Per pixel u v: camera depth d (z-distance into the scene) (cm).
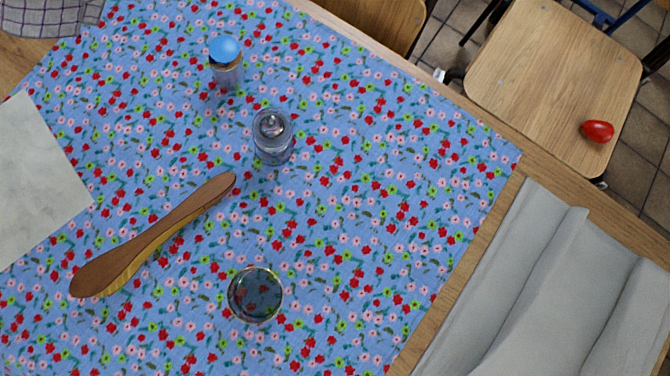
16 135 71.7
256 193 68.3
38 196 68.7
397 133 70.6
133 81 74.2
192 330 62.6
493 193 67.5
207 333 62.5
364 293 63.7
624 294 57.9
